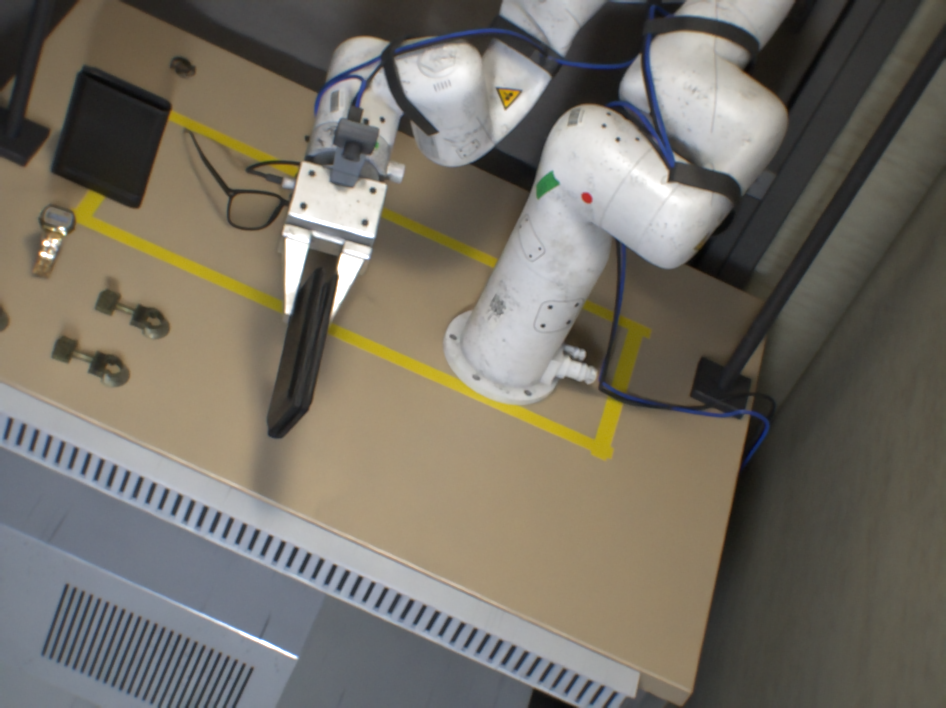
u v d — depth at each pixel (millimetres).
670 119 1764
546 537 1791
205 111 2055
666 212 1708
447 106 1720
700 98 1749
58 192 1884
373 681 2460
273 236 1952
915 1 2016
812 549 2005
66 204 1876
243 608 2165
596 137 1727
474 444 1844
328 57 2238
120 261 1847
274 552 1697
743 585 2213
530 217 1792
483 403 1889
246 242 1931
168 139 2000
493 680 2531
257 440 1747
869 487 1905
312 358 1593
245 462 1723
